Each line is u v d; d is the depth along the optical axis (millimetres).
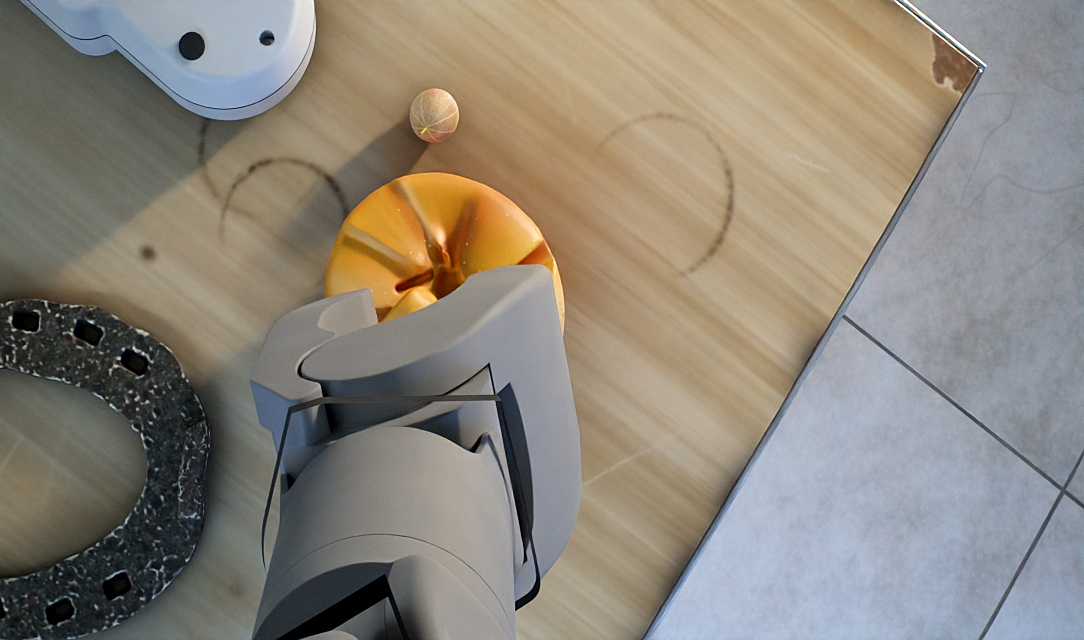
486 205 634
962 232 1496
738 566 1443
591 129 692
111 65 670
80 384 649
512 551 449
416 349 473
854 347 1473
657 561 679
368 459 429
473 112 686
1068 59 1524
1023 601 1472
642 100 696
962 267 1493
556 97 691
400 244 629
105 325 652
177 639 653
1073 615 1476
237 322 667
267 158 674
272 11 633
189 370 663
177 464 650
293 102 678
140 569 645
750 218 697
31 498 650
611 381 683
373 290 625
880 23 712
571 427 548
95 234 663
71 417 655
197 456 646
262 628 378
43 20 662
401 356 470
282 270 671
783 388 692
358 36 683
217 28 630
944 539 1468
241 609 657
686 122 697
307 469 447
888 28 712
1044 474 1486
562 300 634
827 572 1452
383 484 414
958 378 1483
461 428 464
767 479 1453
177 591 654
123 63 671
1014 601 1470
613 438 681
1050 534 1480
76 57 668
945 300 1488
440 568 352
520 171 687
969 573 1468
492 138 686
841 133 705
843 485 1461
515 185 686
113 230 664
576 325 684
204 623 655
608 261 688
